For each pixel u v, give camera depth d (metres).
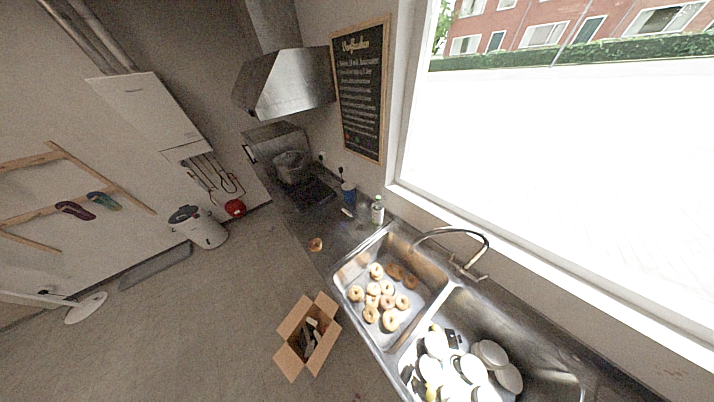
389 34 0.575
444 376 0.765
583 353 0.583
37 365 1.449
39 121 1.242
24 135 1.234
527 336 0.642
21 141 1.238
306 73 0.823
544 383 0.644
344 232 1.114
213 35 1.545
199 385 1.250
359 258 1.019
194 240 2.017
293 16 0.900
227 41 1.617
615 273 0.518
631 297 0.490
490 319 0.752
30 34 1.078
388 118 0.765
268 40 0.887
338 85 0.907
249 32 0.908
